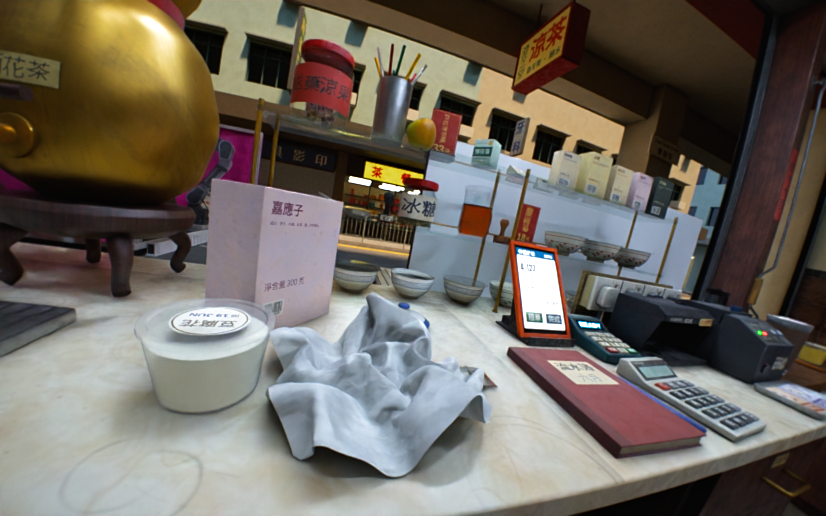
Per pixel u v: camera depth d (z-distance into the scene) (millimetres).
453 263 879
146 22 311
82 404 196
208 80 419
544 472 227
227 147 1223
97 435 176
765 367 489
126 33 292
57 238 713
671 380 429
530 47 1979
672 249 1101
